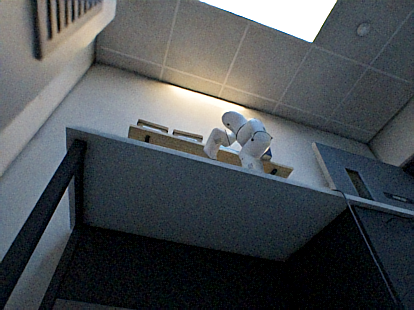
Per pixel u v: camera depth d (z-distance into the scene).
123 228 1.211
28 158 1.457
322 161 2.137
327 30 2.196
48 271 1.095
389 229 1.001
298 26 2.174
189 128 2.135
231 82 2.541
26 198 1.290
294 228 1.175
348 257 0.996
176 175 0.962
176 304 1.077
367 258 0.916
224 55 2.365
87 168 0.950
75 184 0.951
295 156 2.334
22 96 0.247
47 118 1.717
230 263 1.288
